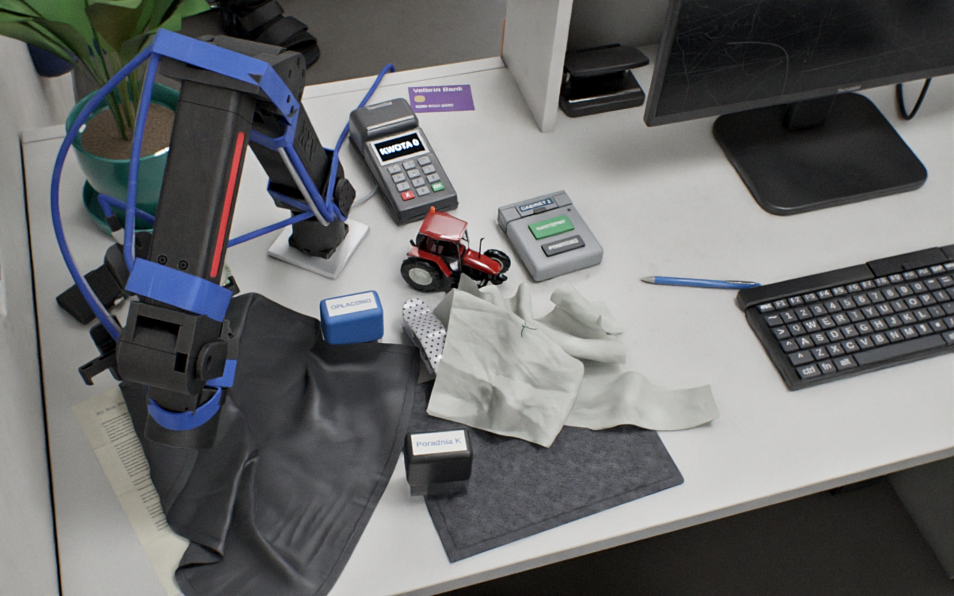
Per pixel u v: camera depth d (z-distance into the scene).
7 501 0.897
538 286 1.298
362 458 1.135
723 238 1.362
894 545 1.936
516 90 1.524
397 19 2.834
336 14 2.835
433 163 1.375
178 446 0.973
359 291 1.279
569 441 1.157
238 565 1.053
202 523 1.072
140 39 1.102
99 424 1.147
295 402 1.175
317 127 1.456
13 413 1.000
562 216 1.331
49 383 1.177
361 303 1.164
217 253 0.920
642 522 1.105
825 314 1.270
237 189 0.930
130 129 1.275
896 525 1.962
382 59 2.727
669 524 1.112
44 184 1.364
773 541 1.930
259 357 1.211
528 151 1.446
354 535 1.079
